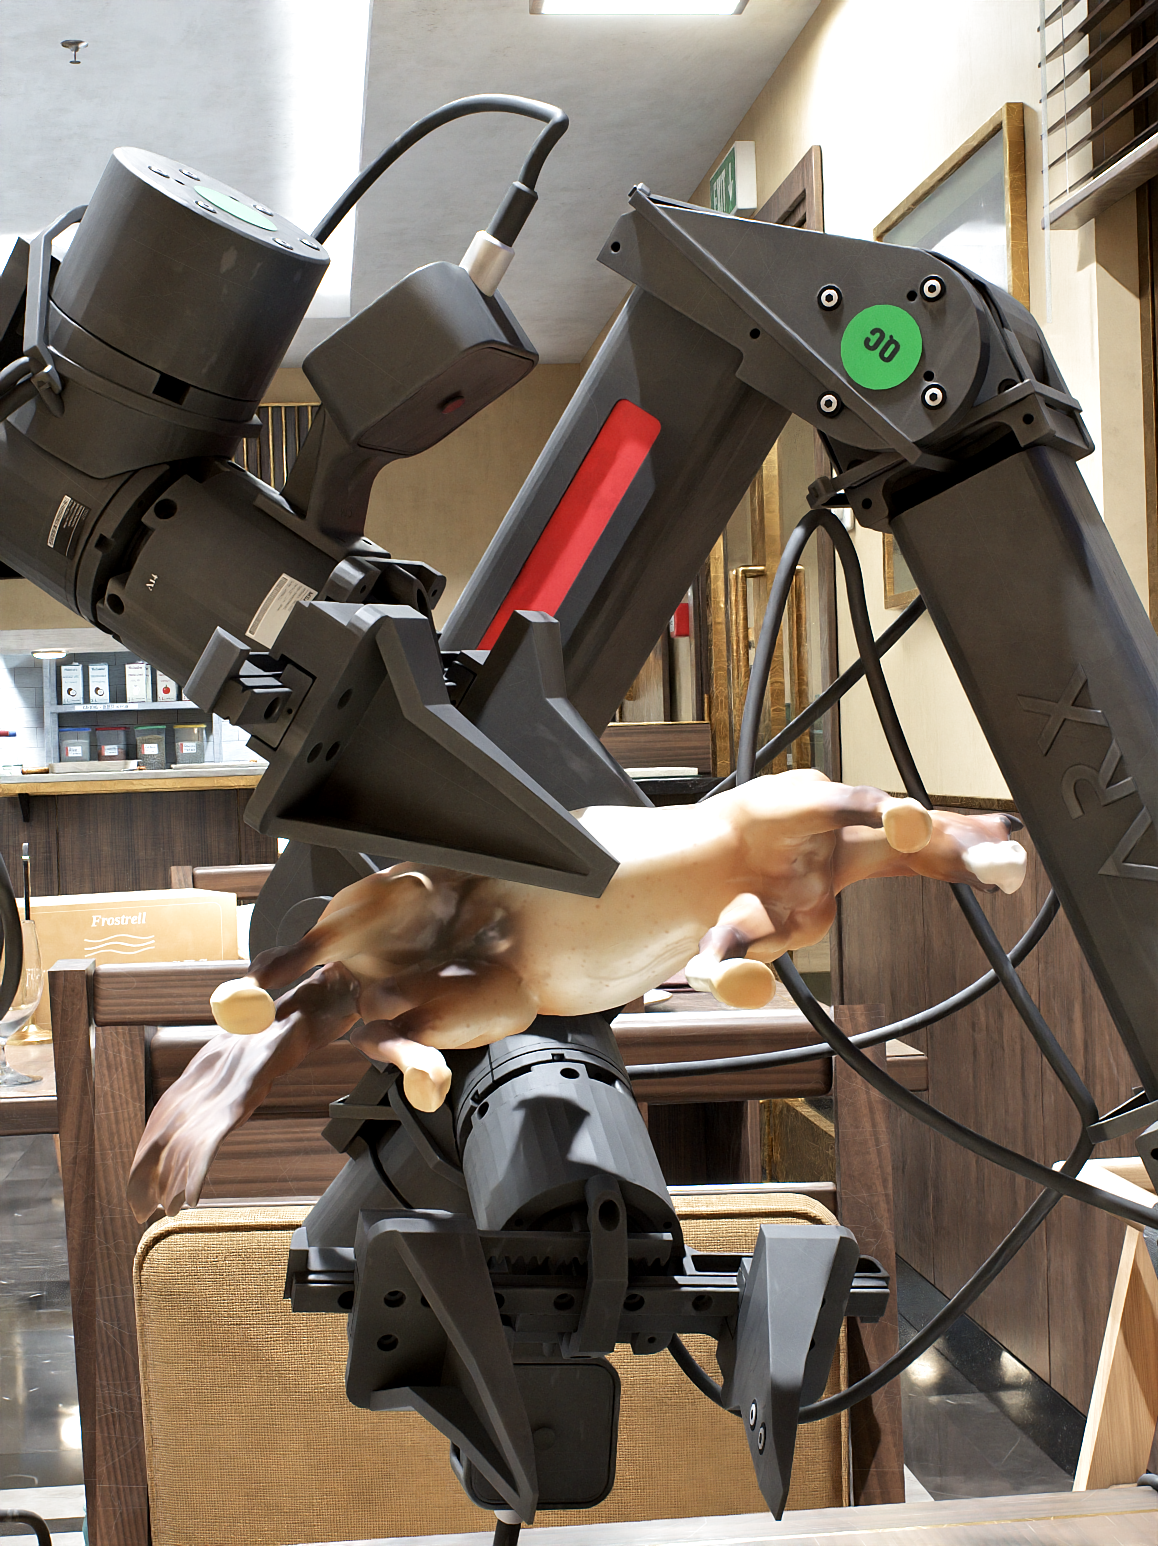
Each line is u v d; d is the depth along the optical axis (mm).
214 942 2480
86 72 5746
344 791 589
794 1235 663
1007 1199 3550
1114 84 2897
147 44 5538
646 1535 811
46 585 638
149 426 617
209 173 6785
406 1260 635
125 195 605
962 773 3774
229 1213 1207
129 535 625
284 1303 1195
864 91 4268
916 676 4043
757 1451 634
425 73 4999
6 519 630
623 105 5302
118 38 5484
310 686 562
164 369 612
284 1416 1201
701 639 6257
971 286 668
